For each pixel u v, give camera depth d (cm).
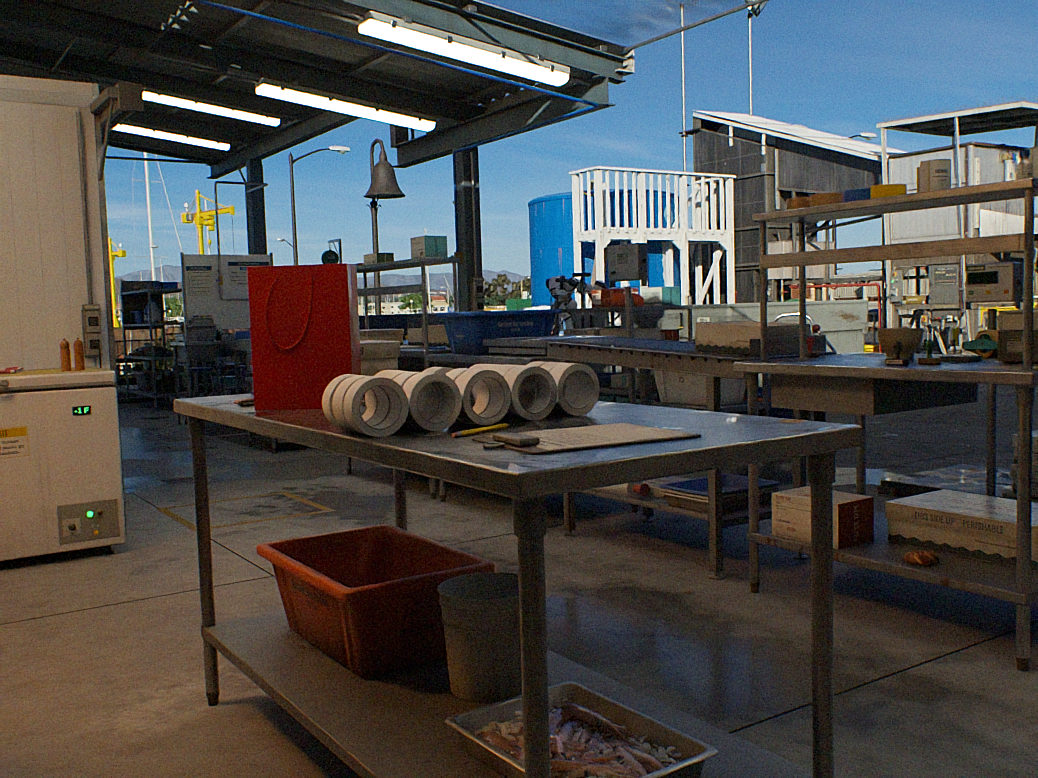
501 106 727.4
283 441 813.6
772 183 1736.3
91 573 440.3
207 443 891.5
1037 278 1400.9
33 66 922.4
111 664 322.1
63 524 459.3
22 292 511.7
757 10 1905.1
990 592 297.5
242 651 260.8
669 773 175.8
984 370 292.0
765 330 364.0
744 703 274.7
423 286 579.1
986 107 1356.5
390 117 690.2
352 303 237.7
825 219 362.2
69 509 460.6
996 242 286.5
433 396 192.5
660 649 320.0
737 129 1820.9
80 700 292.1
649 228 1553.4
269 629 278.5
